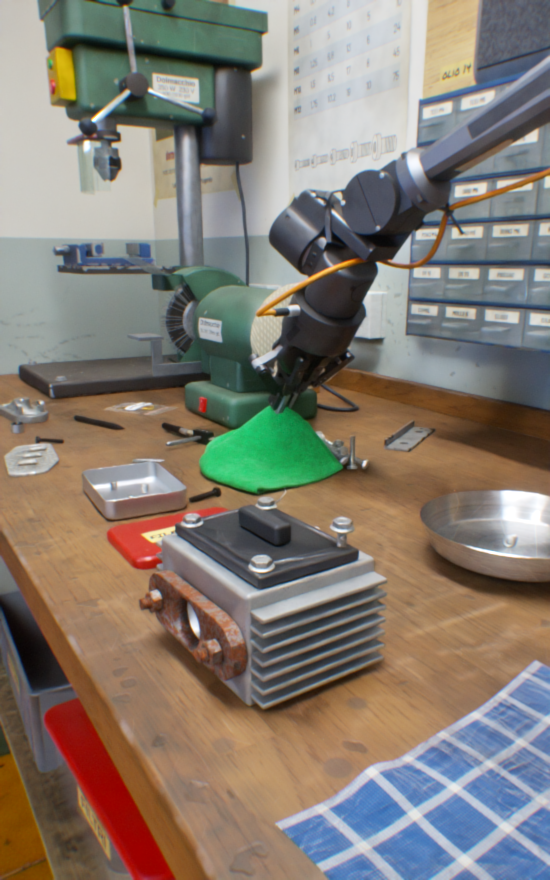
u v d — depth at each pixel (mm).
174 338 1176
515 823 313
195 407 1103
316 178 1338
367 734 371
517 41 762
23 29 1779
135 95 1204
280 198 1461
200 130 1350
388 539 622
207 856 298
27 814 1445
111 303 2047
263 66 1443
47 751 1208
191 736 370
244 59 1302
